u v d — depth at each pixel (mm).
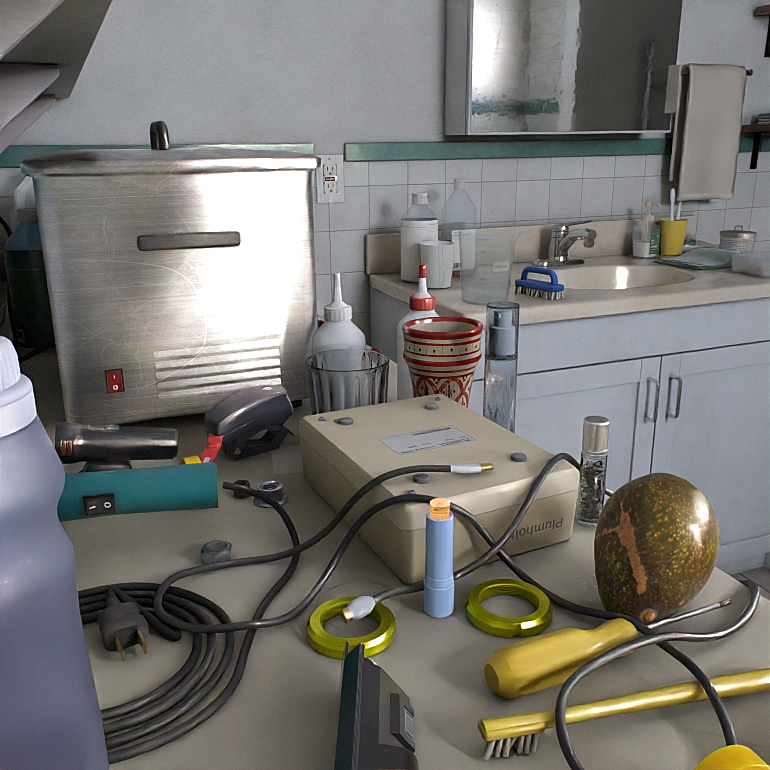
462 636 478
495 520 545
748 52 2308
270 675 445
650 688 432
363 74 1895
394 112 1950
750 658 456
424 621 493
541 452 599
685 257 2155
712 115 2211
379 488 545
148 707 421
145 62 1708
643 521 465
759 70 2341
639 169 2273
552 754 386
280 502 651
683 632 448
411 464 579
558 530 577
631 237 2299
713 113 2211
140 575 549
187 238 764
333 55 1856
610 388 1788
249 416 730
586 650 432
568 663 426
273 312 830
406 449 607
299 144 1873
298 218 813
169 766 382
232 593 526
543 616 482
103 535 605
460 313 1565
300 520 625
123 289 766
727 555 2085
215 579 543
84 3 529
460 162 2053
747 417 1983
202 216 776
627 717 410
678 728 403
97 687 437
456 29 1893
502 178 2112
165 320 789
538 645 428
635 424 1840
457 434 636
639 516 467
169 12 1700
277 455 755
